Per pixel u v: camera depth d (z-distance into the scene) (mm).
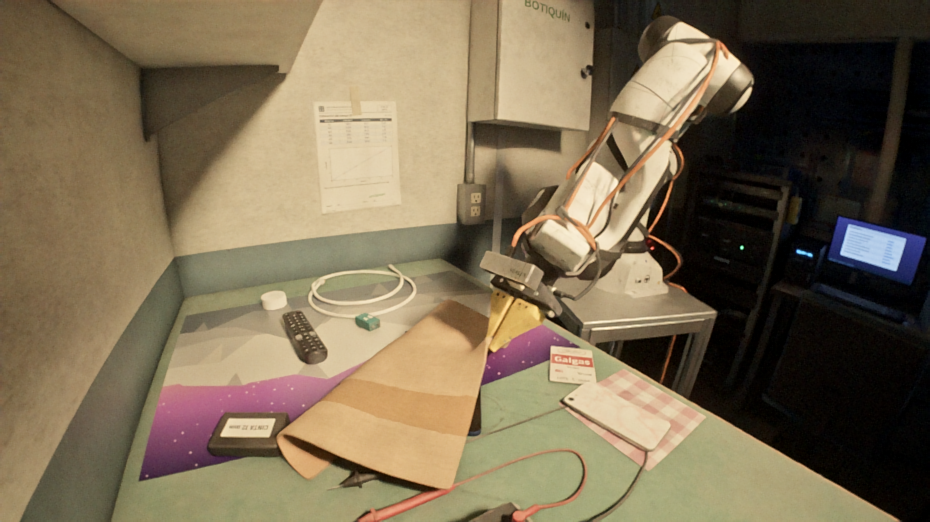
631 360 2005
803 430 903
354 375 426
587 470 352
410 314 704
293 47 511
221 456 329
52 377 207
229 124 678
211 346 536
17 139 182
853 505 249
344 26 737
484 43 860
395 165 914
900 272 1134
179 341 538
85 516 194
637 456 365
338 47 749
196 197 684
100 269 331
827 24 1303
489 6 813
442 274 931
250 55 523
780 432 1434
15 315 174
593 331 738
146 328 457
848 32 1227
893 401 653
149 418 359
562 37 896
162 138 606
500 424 424
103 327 319
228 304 700
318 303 731
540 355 577
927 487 916
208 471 307
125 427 317
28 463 153
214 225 724
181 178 654
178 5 283
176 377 445
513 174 1140
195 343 539
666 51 448
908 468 1037
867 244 1269
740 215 2015
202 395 418
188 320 613
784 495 283
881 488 988
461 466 359
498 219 1160
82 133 293
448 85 930
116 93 383
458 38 897
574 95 982
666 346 2189
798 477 301
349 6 725
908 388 617
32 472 154
